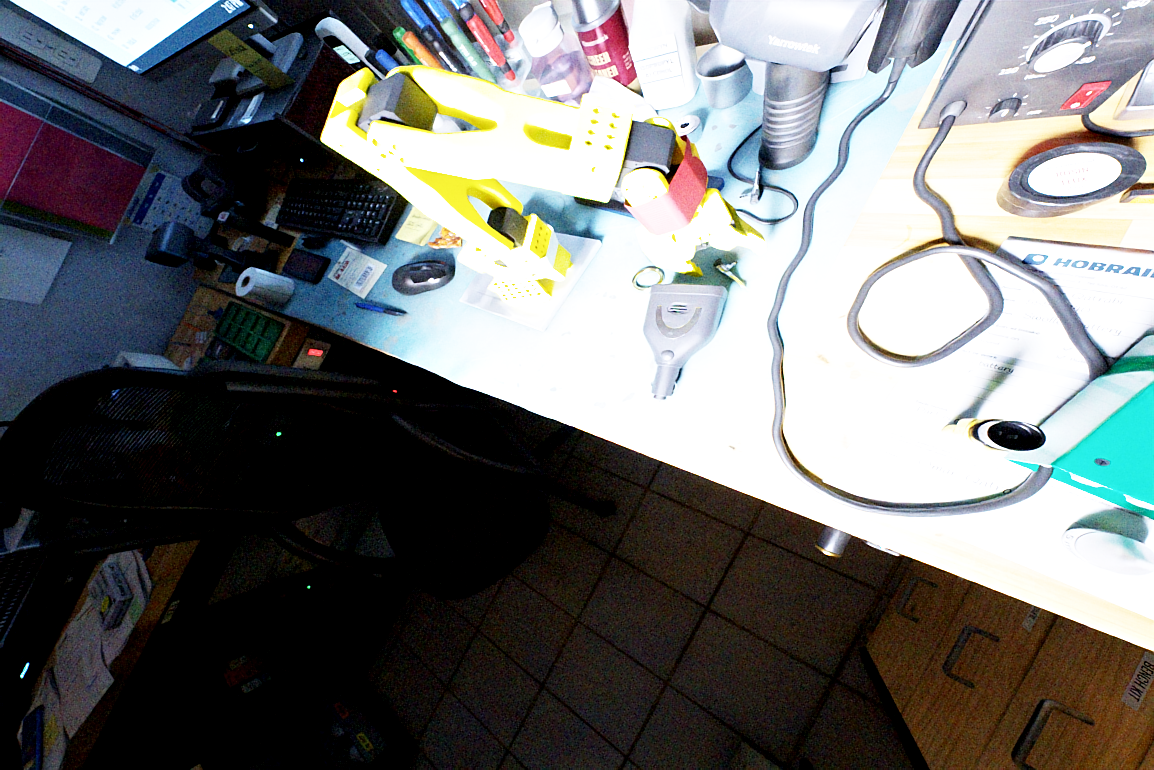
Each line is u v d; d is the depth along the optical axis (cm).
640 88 41.7
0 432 86.6
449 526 79.0
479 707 117.5
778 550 91.6
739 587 93.5
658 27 32.0
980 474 23.3
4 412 85.9
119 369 46.9
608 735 99.2
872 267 28.5
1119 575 20.0
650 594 102.5
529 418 134.0
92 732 74.6
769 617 89.4
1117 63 21.3
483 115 18.5
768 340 30.5
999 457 23.1
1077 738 36.1
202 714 115.0
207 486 66.8
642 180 18.2
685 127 37.3
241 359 75.3
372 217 59.2
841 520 25.9
